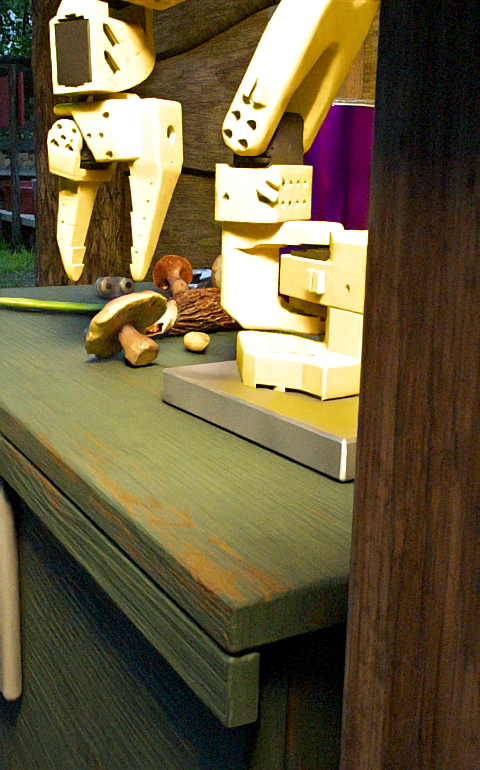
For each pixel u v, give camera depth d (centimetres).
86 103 50.9
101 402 48.3
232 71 122.9
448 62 13.3
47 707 50.1
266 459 39.6
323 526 32.4
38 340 64.5
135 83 51.7
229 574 28.5
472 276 13.2
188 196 137.8
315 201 71.9
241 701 27.6
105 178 55.3
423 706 15.0
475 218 13.1
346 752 17.2
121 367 56.6
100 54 49.0
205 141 129.8
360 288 42.1
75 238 55.0
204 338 61.0
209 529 31.9
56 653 47.7
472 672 13.9
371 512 15.8
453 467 13.9
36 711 52.2
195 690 29.3
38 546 49.0
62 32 49.4
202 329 67.3
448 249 13.6
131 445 41.2
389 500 15.4
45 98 148.5
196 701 32.7
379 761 16.3
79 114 51.1
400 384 14.9
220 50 125.8
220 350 62.4
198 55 131.5
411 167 14.2
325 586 28.3
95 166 55.3
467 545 13.8
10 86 701.0
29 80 895.6
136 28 51.6
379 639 16.0
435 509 14.4
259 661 27.7
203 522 32.5
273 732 30.0
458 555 14.0
